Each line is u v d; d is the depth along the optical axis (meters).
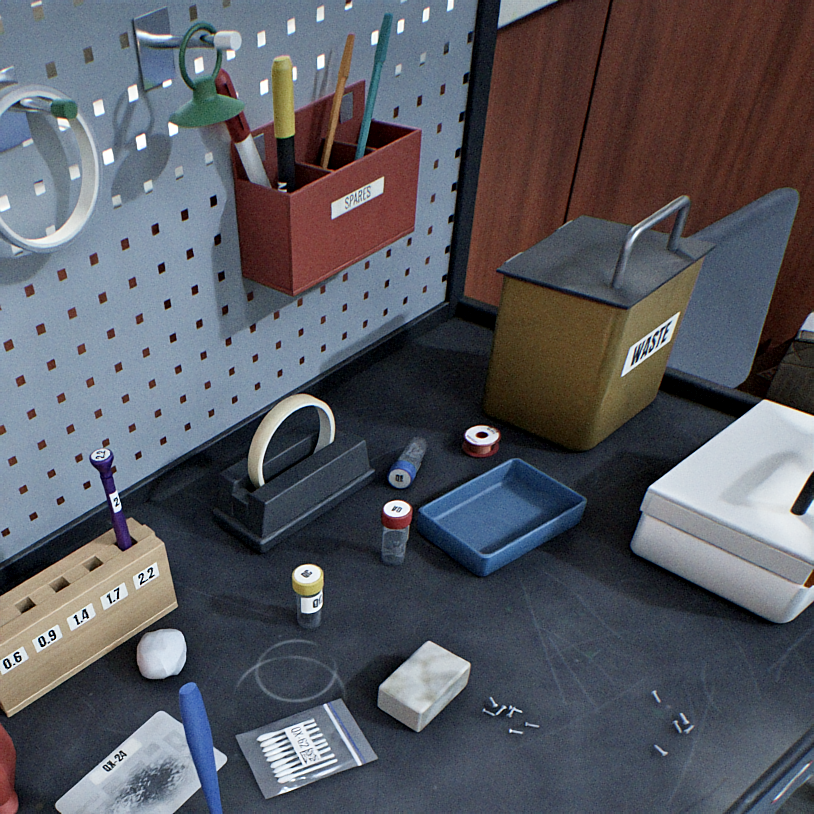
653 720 0.455
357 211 0.550
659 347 0.576
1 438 0.552
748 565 0.471
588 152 0.832
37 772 0.504
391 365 0.725
